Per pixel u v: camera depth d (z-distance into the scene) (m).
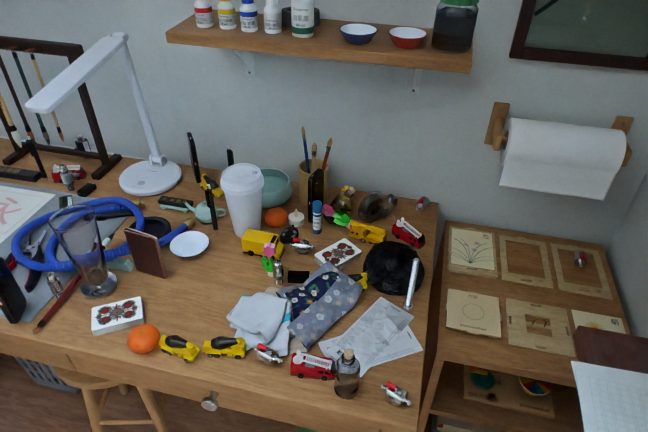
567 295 1.019
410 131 1.114
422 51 0.858
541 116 1.020
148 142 1.223
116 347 0.842
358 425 0.805
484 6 0.919
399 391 0.743
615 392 0.541
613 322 0.962
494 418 1.032
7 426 1.496
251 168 1.025
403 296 0.944
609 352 0.585
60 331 0.867
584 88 0.966
